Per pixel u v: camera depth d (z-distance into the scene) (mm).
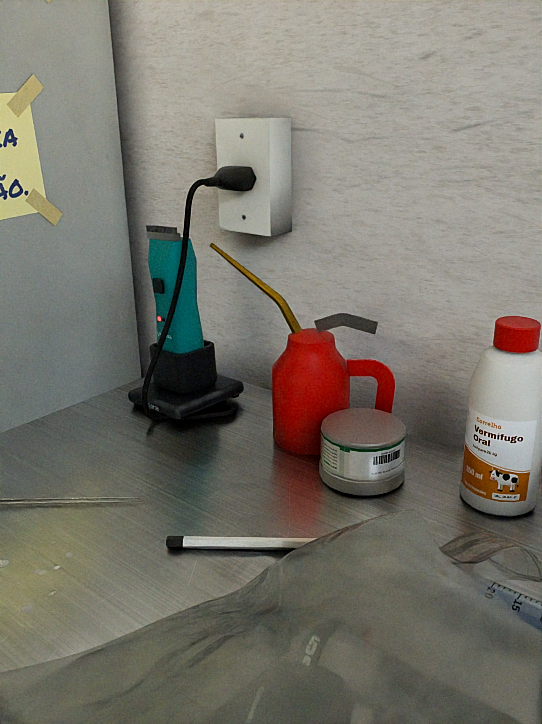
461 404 688
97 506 587
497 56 572
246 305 842
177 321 729
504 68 571
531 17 547
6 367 822
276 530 550
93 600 477
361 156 681
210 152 809
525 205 592
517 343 521
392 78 637
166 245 709
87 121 832
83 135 832
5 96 748
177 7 779
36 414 869
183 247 701
